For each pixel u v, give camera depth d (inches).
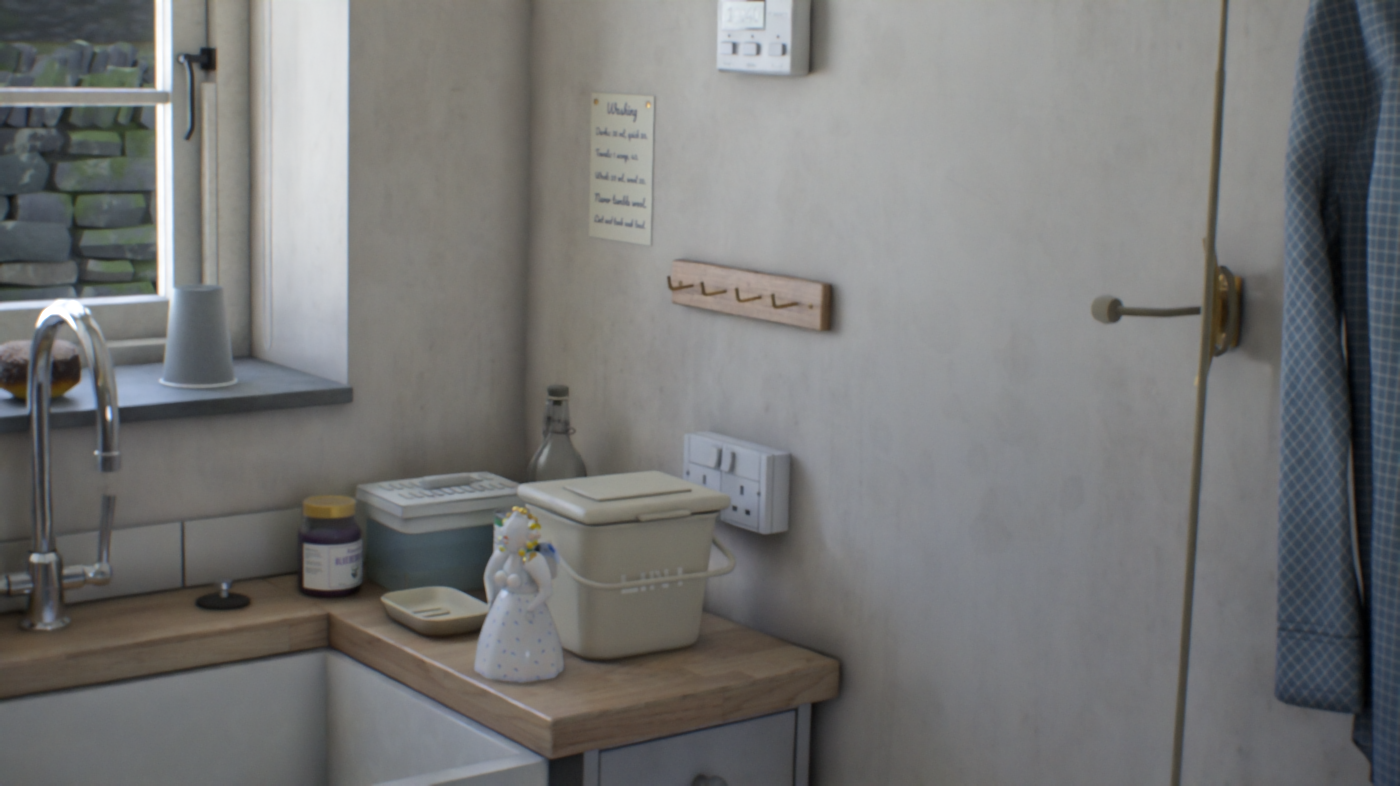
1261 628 68.89
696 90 91.16
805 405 86.80
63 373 90.61
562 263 100.48
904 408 82.01
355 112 96.18
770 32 85.28
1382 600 60.07
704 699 81.58
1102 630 74.53
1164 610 72.17
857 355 83.99
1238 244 68.56
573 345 100.23
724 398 91.13
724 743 84.65
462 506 93.74
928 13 79.36
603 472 98.97
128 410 90.61
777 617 89.27
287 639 89.87
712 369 91.67
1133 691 73.55
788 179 86.64
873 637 84.42
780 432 88.23
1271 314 67.70
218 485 94.54
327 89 97.34
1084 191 73.75
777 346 87.98
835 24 83.62
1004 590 78.32
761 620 90.16
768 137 87.48
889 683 83.84
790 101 86.18
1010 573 78.00
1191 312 68.99
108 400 79.54
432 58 98.22
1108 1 72.23
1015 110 76.13
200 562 94.10
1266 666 68.83
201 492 94.08
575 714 77.94
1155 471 72.07
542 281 101.99
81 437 90.29
